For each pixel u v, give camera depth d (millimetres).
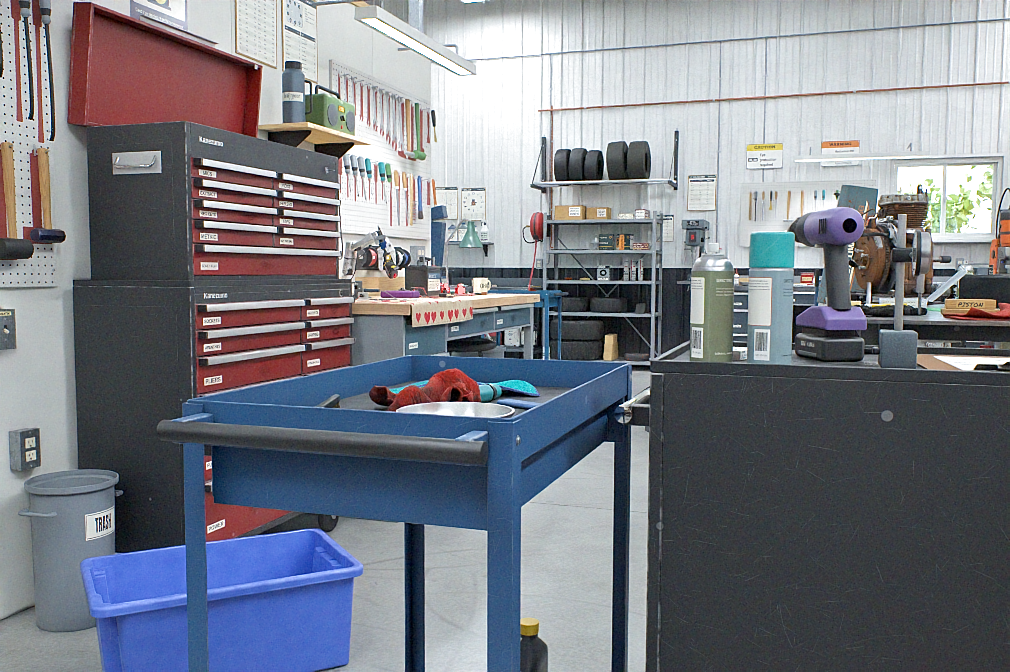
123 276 2817
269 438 1083
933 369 1325
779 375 1298
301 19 4113
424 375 1858
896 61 8946
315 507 1188
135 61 3072
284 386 1421
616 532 1755
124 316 2776
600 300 9616
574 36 9953
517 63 10184
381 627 2648
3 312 2606
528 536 3564
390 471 1149
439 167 10568
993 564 1225
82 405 2853
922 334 2640
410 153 5076
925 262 1208
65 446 2892
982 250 8818
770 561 1320
